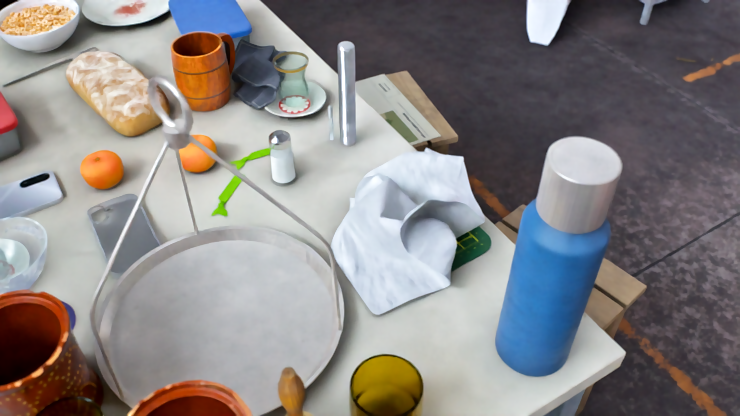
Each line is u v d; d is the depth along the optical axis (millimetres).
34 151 1110
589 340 846
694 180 2176
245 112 1188
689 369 1667
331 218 1000
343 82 1036
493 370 815
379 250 935
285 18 2922
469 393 792
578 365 819
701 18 2951
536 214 680
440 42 2782
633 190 2140
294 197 1032
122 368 811
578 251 658
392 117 1642
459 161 1028
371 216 904
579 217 637
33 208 1003
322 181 1058
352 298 893
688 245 1970
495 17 2935
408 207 954
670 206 2088
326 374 810
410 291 889
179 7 1329
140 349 831
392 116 1645
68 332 689
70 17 1335
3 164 1087
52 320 743
